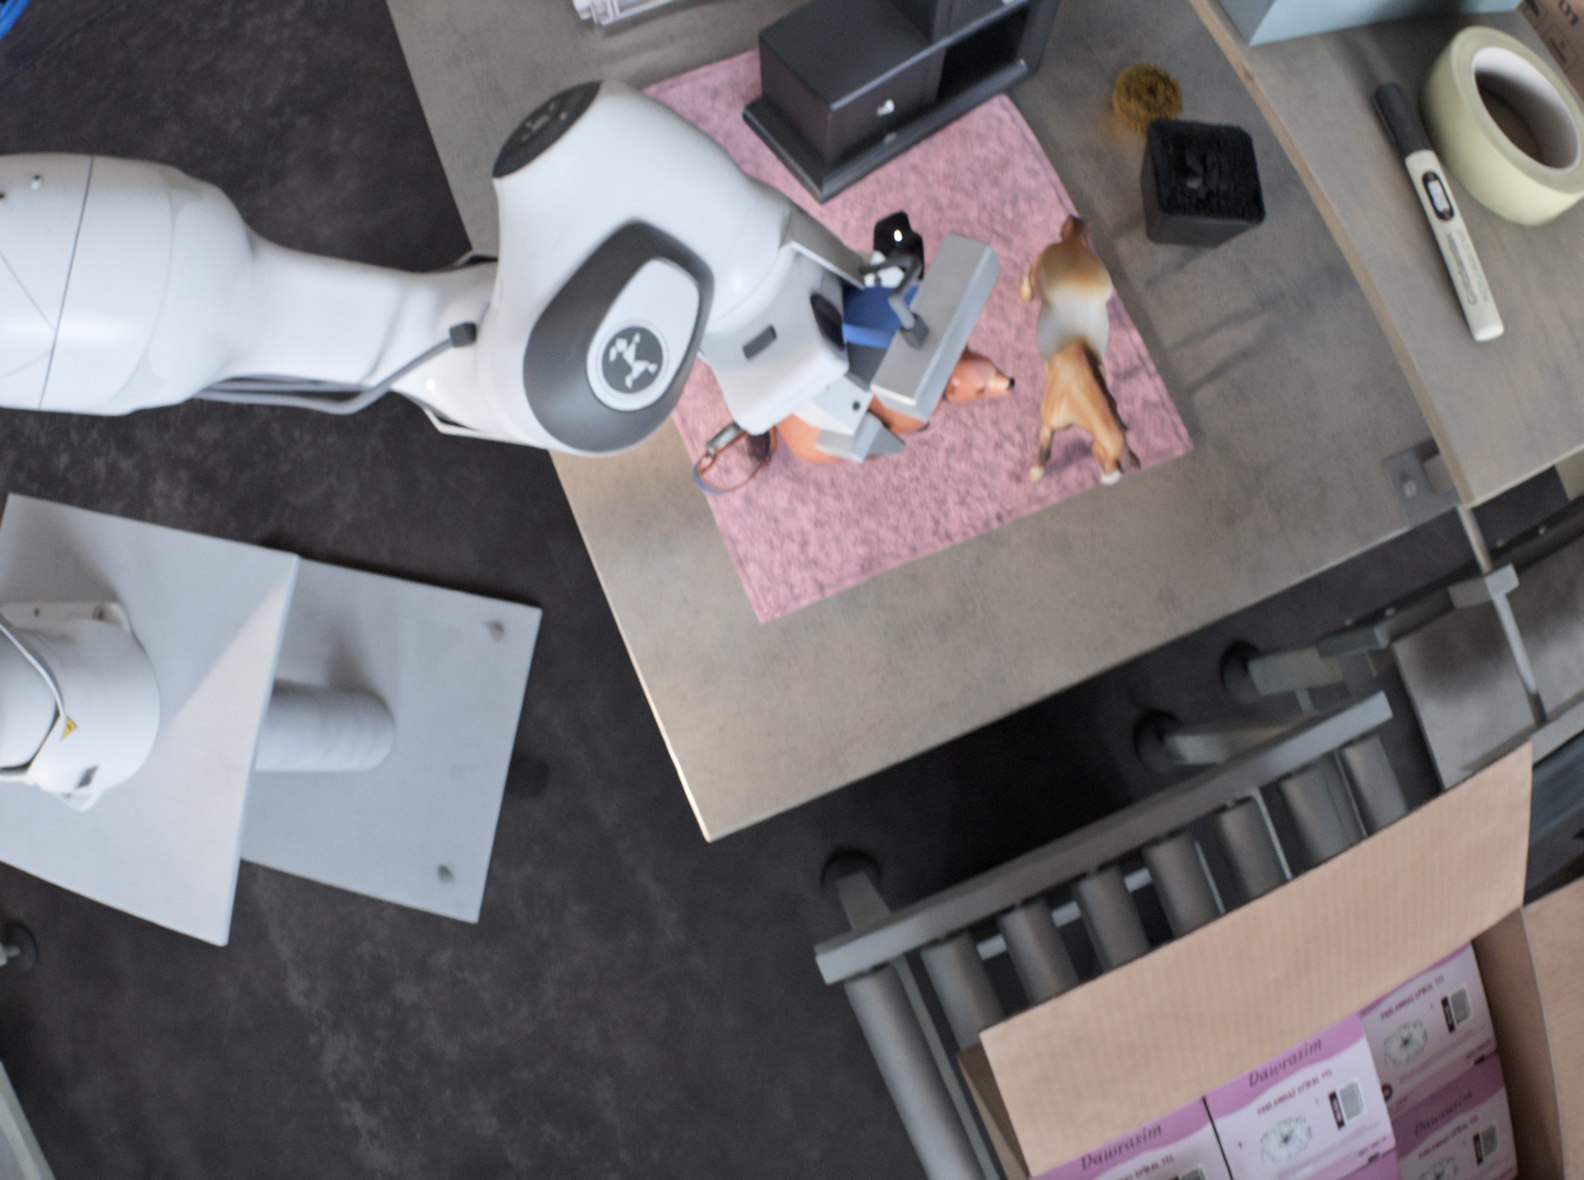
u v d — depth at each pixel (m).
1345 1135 0.772
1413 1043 0.819
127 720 0.933
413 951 1.684
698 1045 1.671
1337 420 0.932
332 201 1.814
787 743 0.903
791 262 0.608
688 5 0.973
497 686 1.715
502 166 0.549
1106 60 0.969
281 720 1.294
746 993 1.680
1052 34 0.971
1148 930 1.684
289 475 1.762
